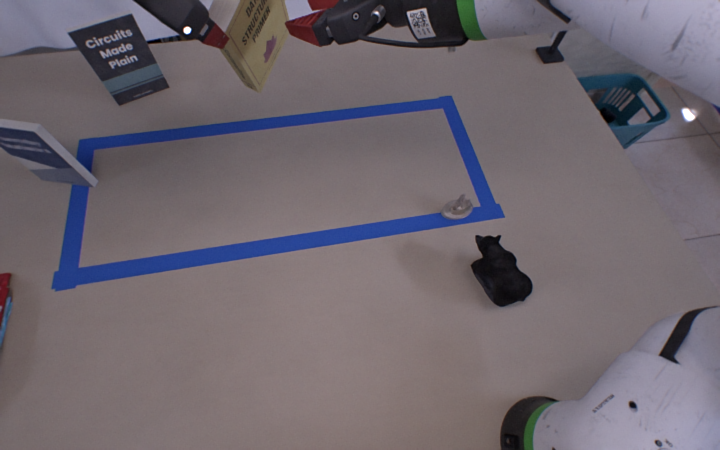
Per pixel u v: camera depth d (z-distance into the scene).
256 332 0.670
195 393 0.620
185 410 0.608
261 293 0.703
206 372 0.636
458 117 0.933
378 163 0.857
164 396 0.616
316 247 0.752
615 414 0.423
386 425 0.610
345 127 0.903
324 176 0.834
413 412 0.620
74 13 0.934
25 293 0.685
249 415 0.608
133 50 0.823
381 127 0.908
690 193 1.955
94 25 0.747
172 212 0.776
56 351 0.641
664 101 2.269
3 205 0.767
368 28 0.347
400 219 0.790
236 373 0.637
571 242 0.781
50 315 0.669
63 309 0.675
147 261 0.723
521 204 0.820
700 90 0.161
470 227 0.788
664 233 0.801
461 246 0.767
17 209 0.764
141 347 0.650
